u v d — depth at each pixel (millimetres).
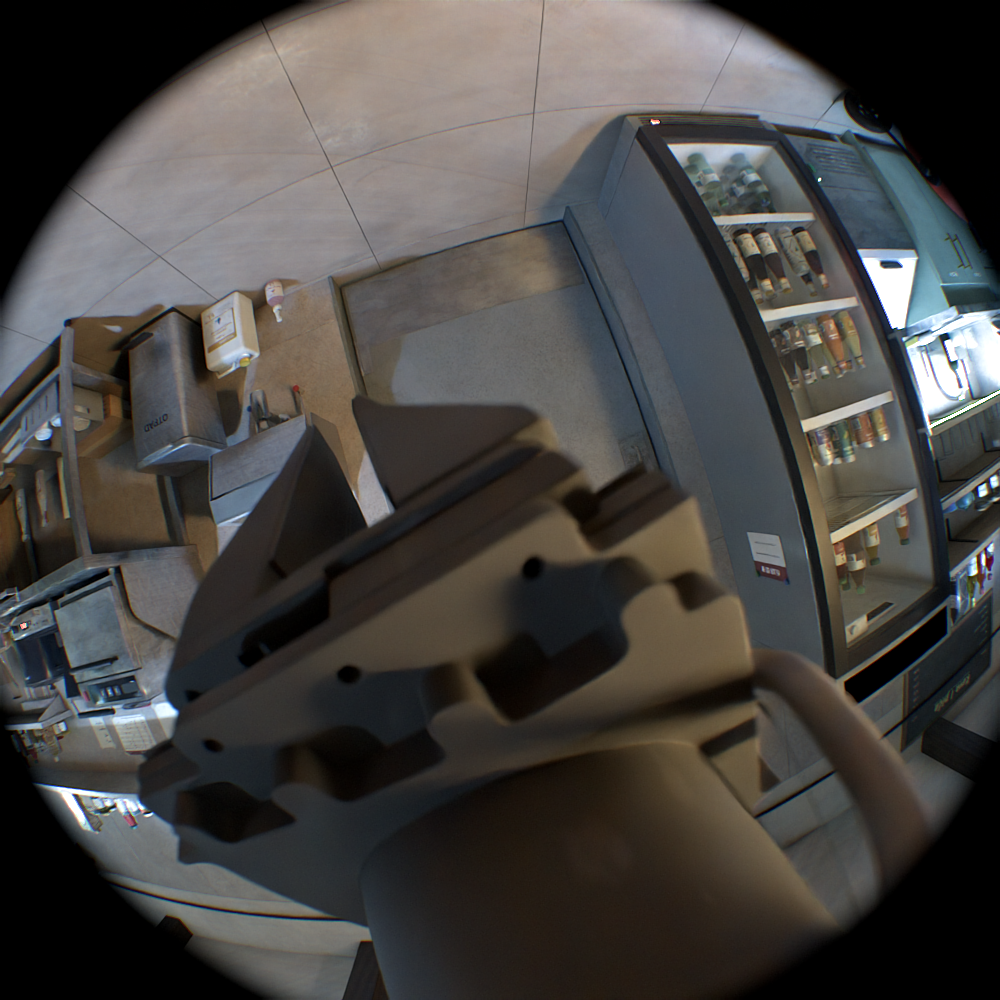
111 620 1133
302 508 86
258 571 62
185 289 1344
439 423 74
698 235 1143
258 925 1699
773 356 1106
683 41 788
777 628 1442
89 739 1698
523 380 1837
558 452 54
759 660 64
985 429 1761
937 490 1111
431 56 778
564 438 1837
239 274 1436
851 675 1107
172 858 1698
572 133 1247
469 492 56
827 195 1168
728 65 883
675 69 928
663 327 1637
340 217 1376
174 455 1406
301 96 770
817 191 1114
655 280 1539
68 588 1178
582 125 1209
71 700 1347
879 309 1113
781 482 1212
